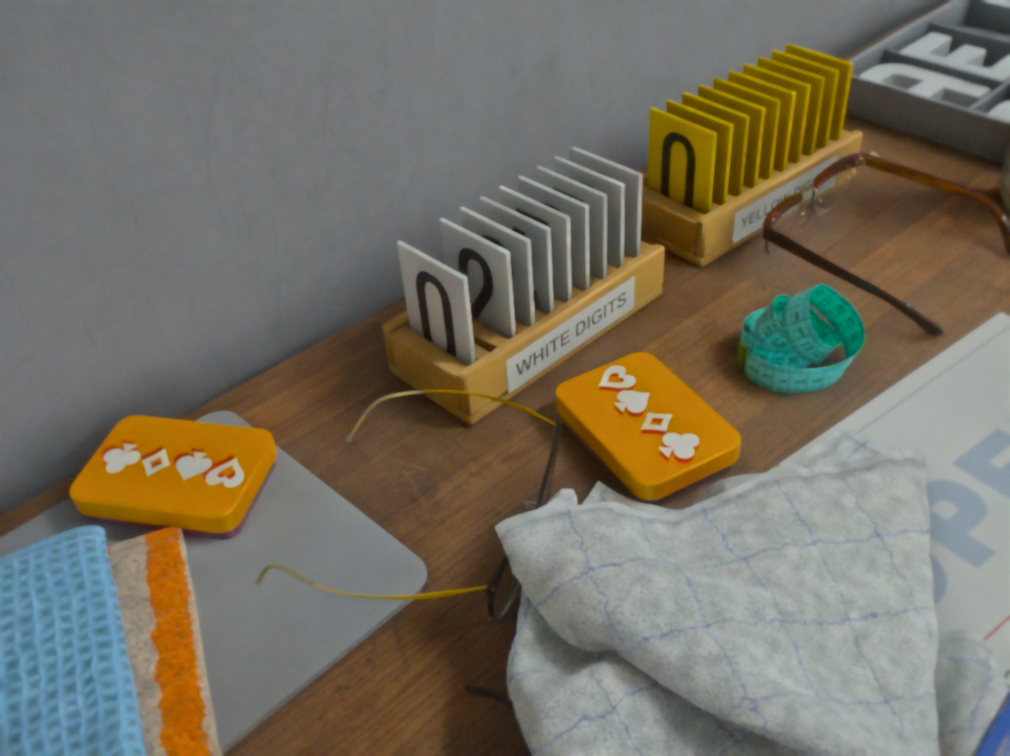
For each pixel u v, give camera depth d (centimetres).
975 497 54.6
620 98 81.0
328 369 66.8
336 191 65.9
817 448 57.2
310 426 62.6
